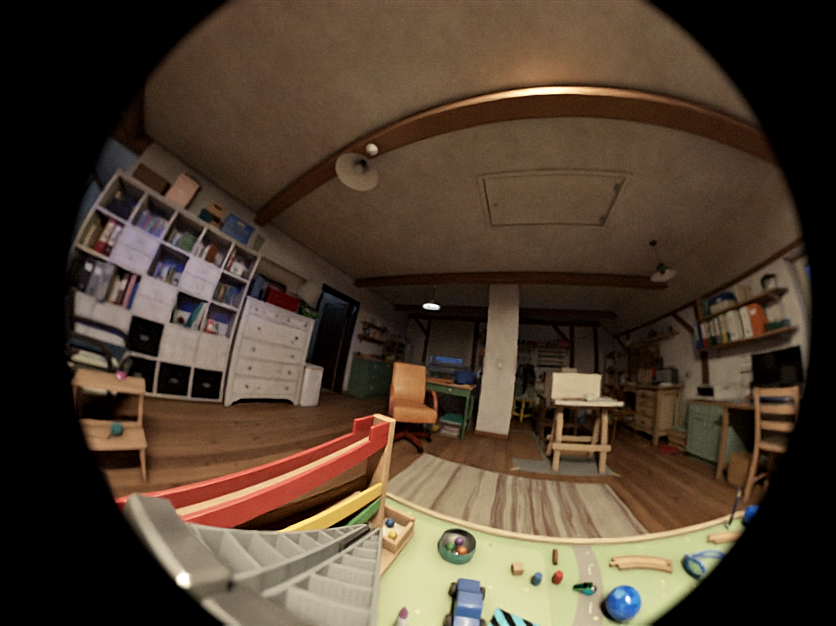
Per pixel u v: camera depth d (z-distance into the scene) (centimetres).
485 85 66.8
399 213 189.7
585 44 29.7
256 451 91.8
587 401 147.6
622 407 279.7
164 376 75.6
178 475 32.7
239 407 140.8
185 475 36.1
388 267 320.3
